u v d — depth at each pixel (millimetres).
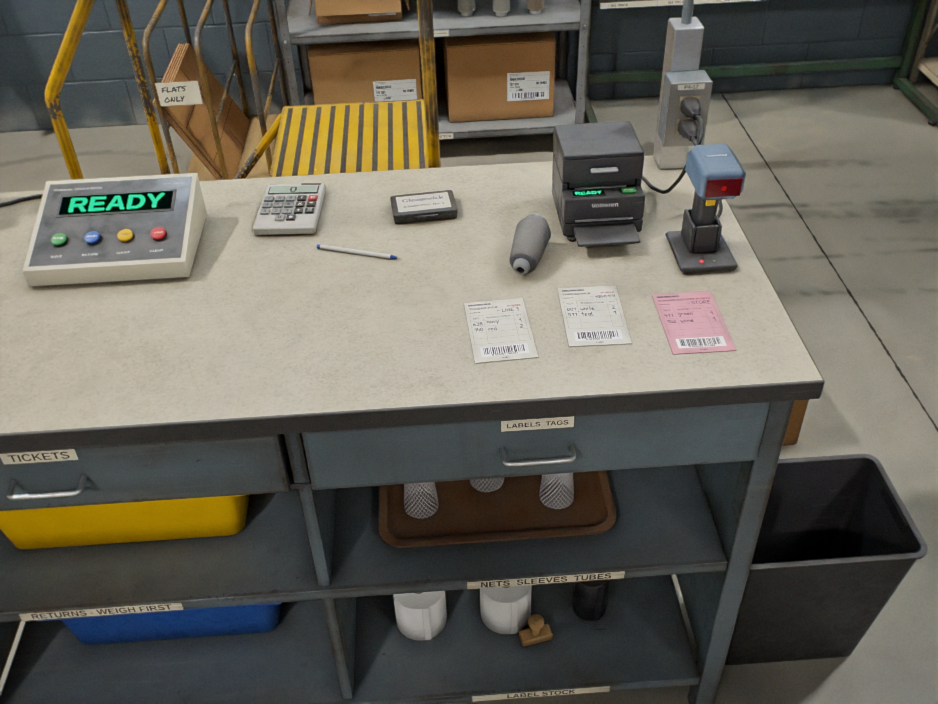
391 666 1808
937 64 3931
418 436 1290
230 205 1654
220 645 1854
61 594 1535
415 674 1793
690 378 1269
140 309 1425
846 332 2781
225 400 1262
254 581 1544
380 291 1443
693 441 1331
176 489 1326
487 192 1663
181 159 3732
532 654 1819
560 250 1515
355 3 3339
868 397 2564
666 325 1356
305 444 1285
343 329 1373
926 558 2148
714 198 1371
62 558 1592
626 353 1313
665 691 1913
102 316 1414
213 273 1494
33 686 1797
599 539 1590
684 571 1554
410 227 1581
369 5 3345
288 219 1573
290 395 1266
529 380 1275
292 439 1303
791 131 3765
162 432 1238
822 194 3386
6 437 1226
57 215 1518
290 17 3459
